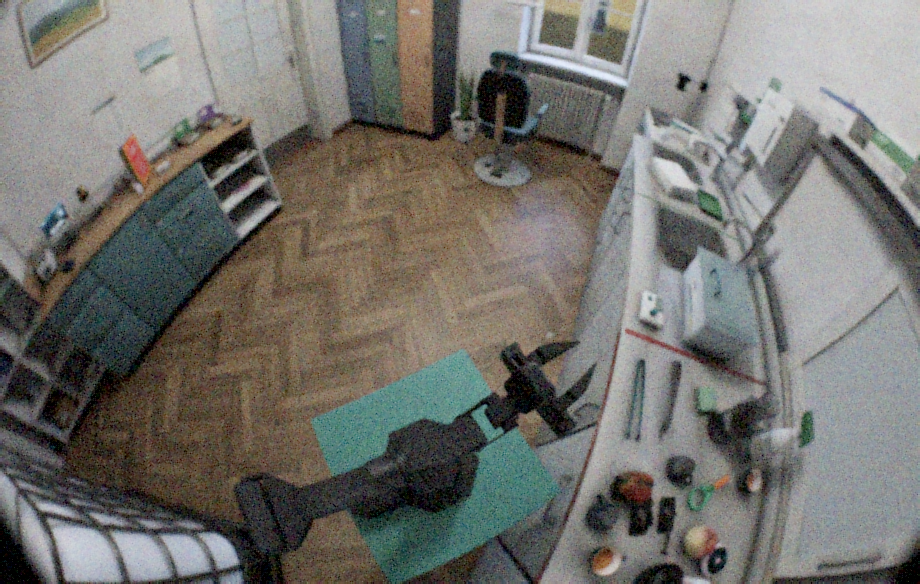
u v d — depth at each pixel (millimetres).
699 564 302
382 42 2445
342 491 257
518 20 2254
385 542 418
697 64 1768
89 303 778
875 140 214
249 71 2001
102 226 879
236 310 1636
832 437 257
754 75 1041
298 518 213
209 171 1645
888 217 228
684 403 595
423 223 2262
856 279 347
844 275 399
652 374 655
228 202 1794
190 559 330
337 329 1641
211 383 1284
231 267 1862
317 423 577
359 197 2438
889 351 174
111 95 824
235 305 1659
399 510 471
